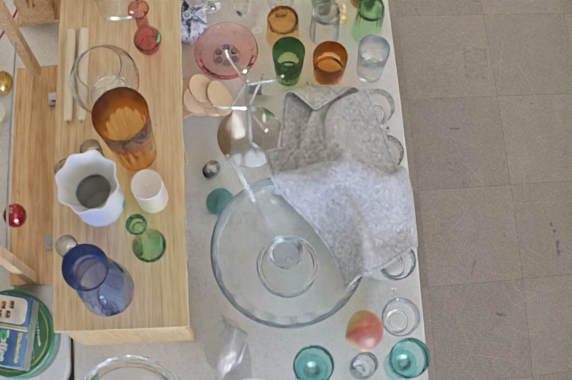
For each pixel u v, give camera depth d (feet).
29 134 6.355
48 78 6.490
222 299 6.061
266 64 6.591
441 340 8.382
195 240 6.186
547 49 9.327
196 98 6.228
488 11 9.460
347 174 5.661
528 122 9.064
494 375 8.274
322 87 6.438
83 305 5.236
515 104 9.125
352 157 5.682
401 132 6.431
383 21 6.705
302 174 5.745
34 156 6.303
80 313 5.221
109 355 5.938
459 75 9.221
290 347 5.962
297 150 6.314
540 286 8.537
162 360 5.931
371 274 6.115
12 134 6.425
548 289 8.527
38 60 6.609
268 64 6.591
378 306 6.047
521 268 8.594
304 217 5.914
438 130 9.032
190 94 6.314
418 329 5.998
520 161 8.933
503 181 8.868
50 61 6.605
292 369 5.917
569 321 8.427
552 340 8.371
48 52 6.629
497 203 8.797
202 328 6.000
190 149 6.388
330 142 5.858
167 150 5.534
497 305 8.483
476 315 8.454
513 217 8.753
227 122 6.424
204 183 6.312
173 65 5.710
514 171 8.900
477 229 8.716
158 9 5.836
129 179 5.476
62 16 5.826
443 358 8.329
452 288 8.537
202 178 6.323
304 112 6.459
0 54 6.628
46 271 6.047
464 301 8.497
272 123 6.420
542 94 9.163
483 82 9.199
